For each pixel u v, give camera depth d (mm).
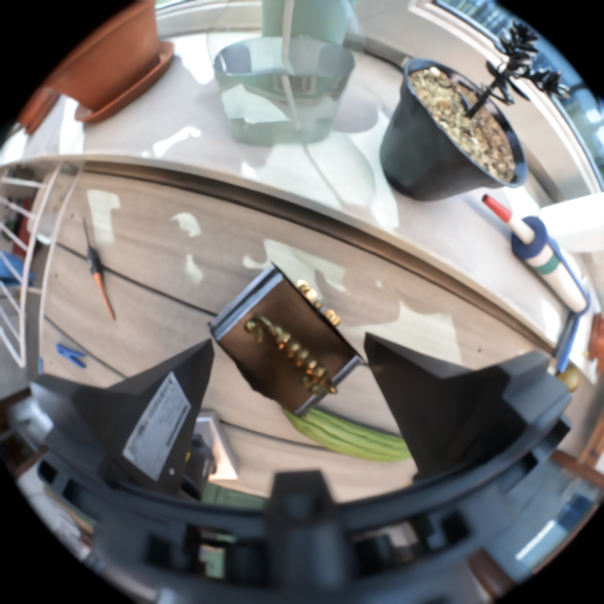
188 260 194
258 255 204
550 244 128
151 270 188
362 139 148
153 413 51
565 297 171
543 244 131
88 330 175
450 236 162
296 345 79
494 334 253
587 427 326
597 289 256
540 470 527
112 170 169
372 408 229
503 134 89
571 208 128
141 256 185
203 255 196
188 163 131
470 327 244
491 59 67
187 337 197
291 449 217
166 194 185
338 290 216
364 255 219
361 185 149
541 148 128
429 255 164
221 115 130
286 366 108
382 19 79
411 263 227
